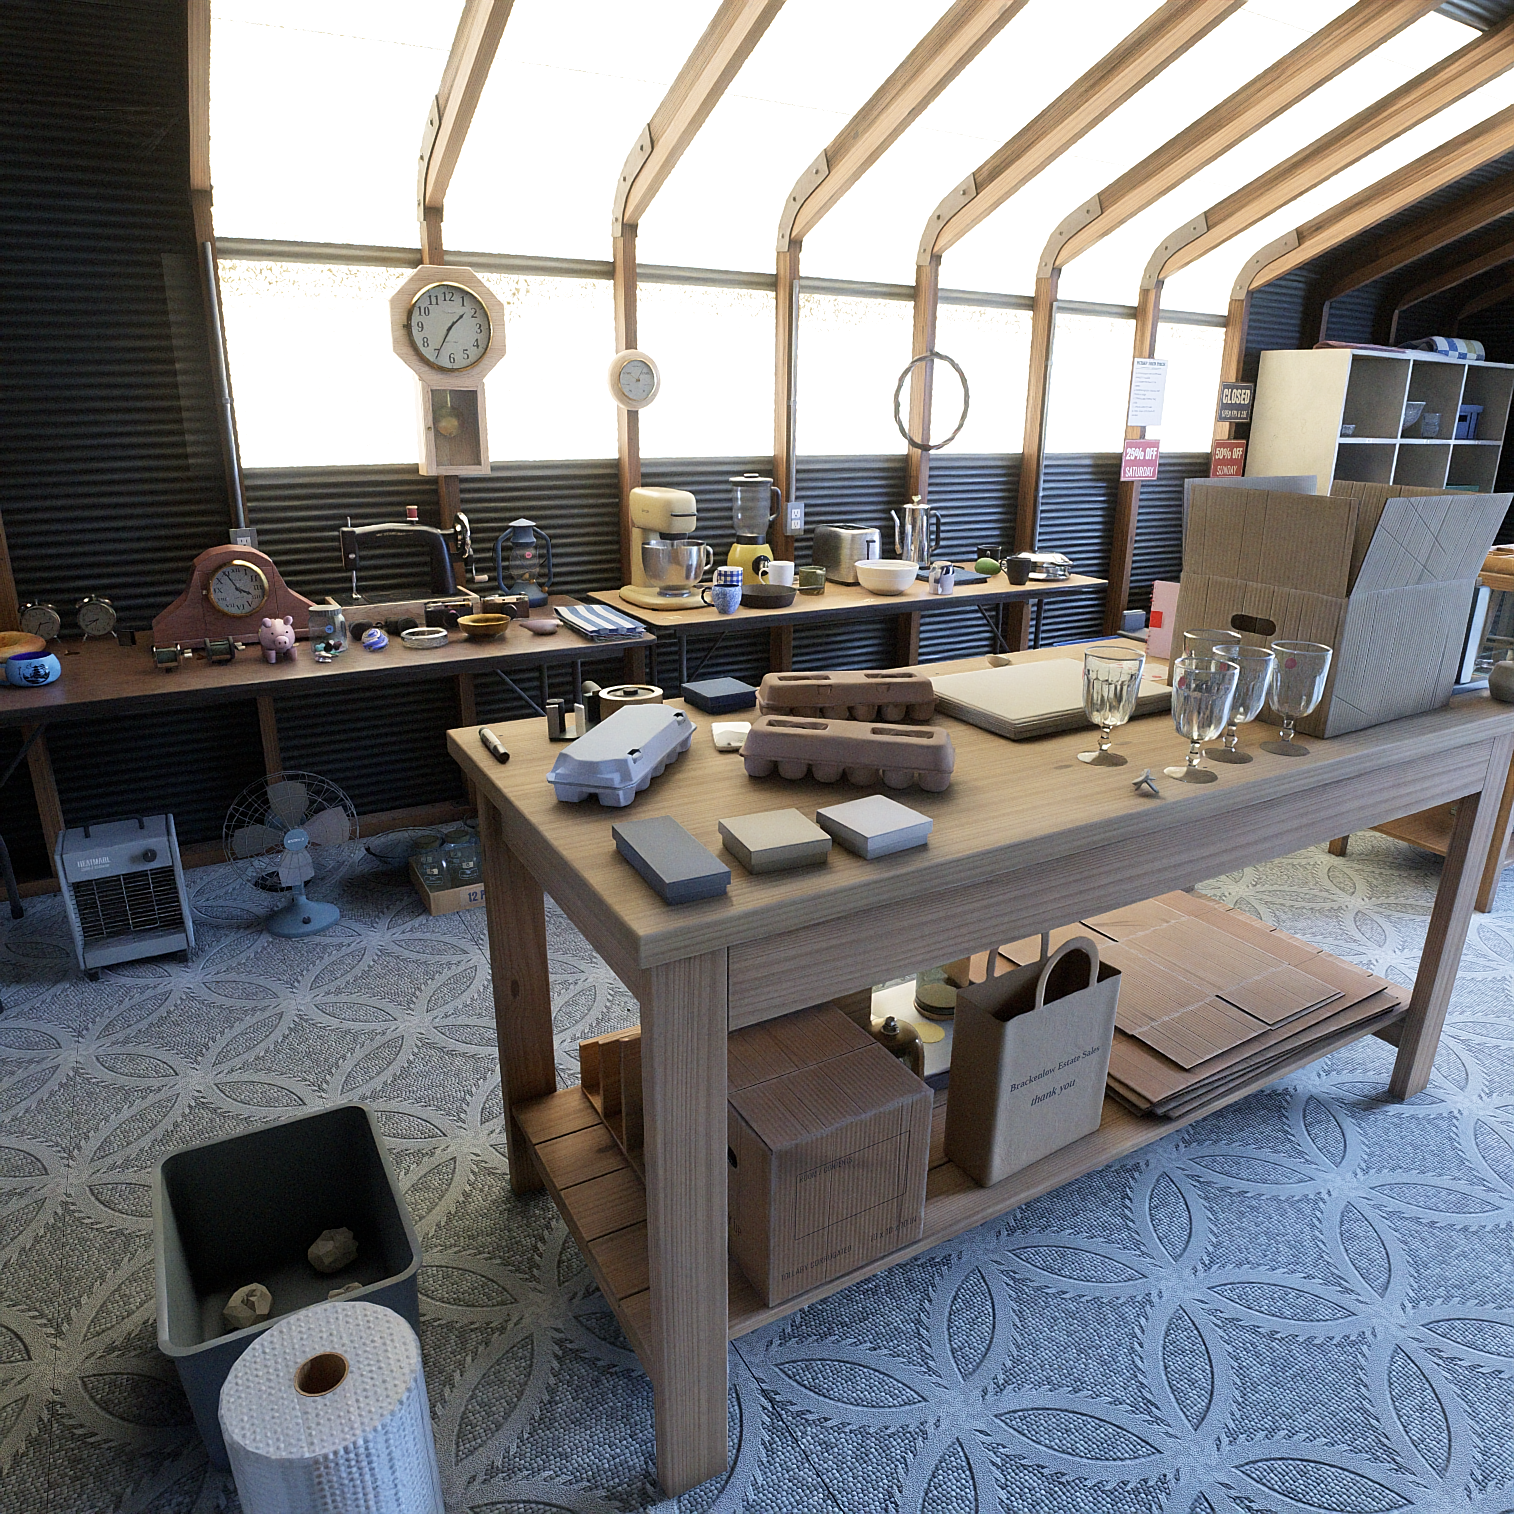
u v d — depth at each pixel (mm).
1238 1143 2005
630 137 3043
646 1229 1522
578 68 2702
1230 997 2041
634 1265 1456
